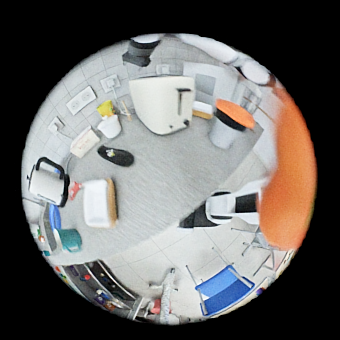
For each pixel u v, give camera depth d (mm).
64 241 79
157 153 251
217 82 175
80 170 247
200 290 286
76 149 222
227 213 315
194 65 151
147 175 228
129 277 630
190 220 768
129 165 233
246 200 268
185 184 217
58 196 157
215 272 636
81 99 136
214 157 242
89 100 174
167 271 708
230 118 141
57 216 151
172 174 227
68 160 268
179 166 234
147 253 815
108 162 249
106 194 168
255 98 187
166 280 579
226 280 295
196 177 222
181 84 124
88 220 145
